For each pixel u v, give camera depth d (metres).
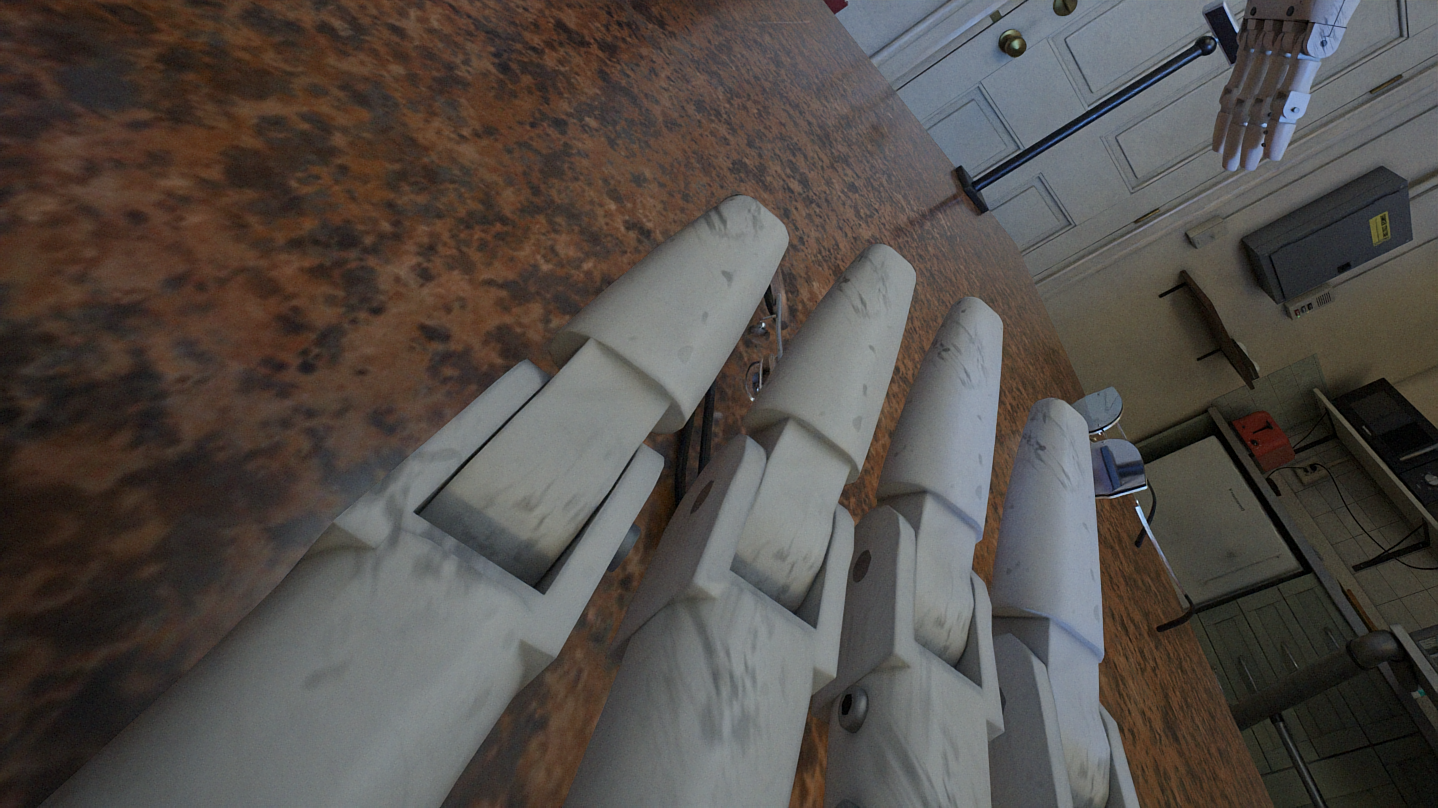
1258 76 0.318
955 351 0.074
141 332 0.069
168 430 0.066
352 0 0.120
